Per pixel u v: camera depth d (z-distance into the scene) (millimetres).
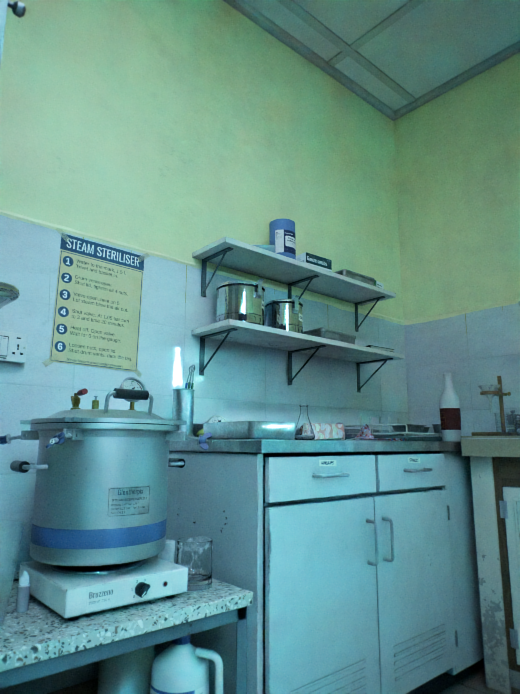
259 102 2343
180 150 2002
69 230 1641
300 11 2365
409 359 2823
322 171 2585
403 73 2776
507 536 1804
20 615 1039
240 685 1165
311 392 2296
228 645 1306
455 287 2678
